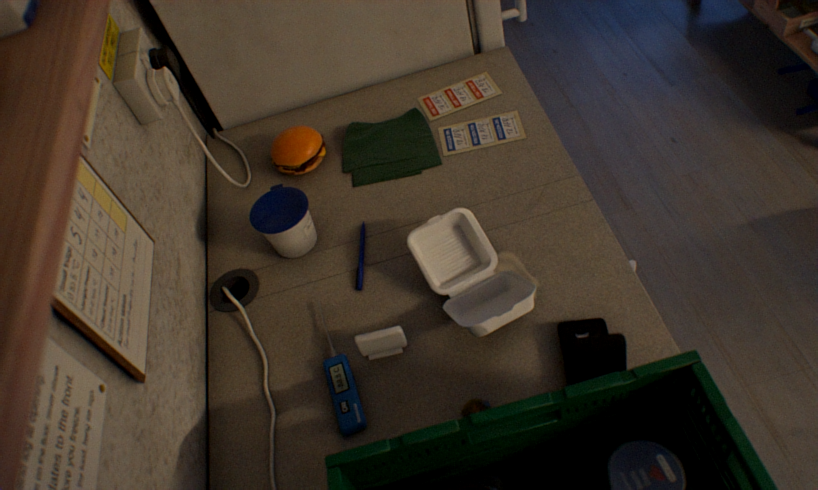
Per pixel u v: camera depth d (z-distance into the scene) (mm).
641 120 2379
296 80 1325
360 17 1250
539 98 2565
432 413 873
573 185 1074
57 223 331
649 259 2002
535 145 1149
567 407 684
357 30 1270
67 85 394
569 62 2666
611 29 2746
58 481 581
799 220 1981
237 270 1103
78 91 398
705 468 715
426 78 1332
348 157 1221
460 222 1020
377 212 1125
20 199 332
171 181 1092
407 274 1028
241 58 1263
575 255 986
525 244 1018
